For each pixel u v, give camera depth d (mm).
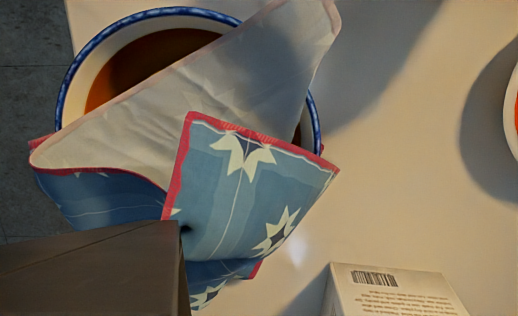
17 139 1231
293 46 141
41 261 58
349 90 221
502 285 270
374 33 209
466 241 258
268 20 141
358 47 212
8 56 1130
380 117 227
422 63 214
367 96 222
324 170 174
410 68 215
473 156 234
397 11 204
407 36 209
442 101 222
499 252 260
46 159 163
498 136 229
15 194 1309
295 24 138
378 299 235
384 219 253
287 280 275
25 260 58
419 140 231
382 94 221
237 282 278
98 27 213
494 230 254
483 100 221
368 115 226
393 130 229
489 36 207
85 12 210
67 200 160
